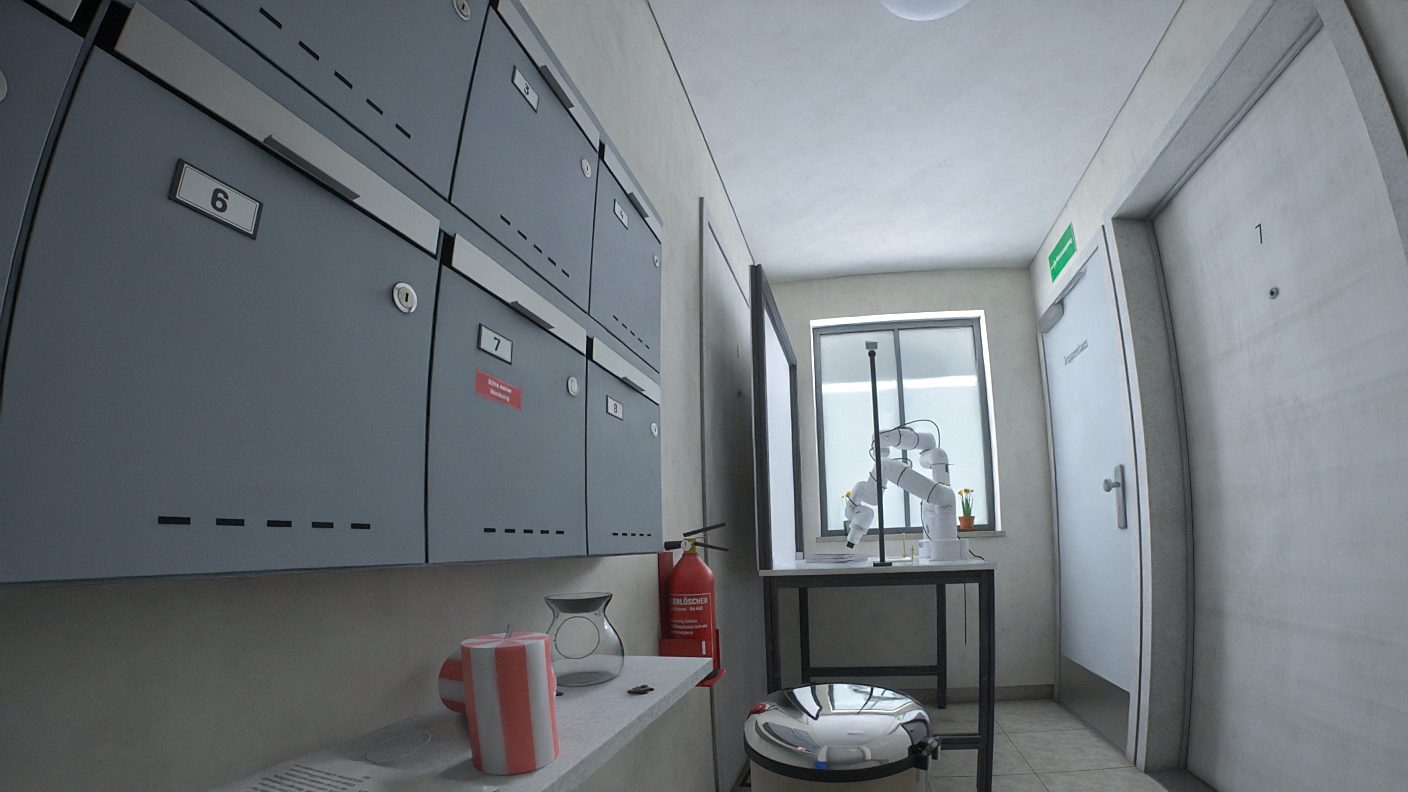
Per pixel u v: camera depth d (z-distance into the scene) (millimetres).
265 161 209
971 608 2463
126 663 211
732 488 1839
